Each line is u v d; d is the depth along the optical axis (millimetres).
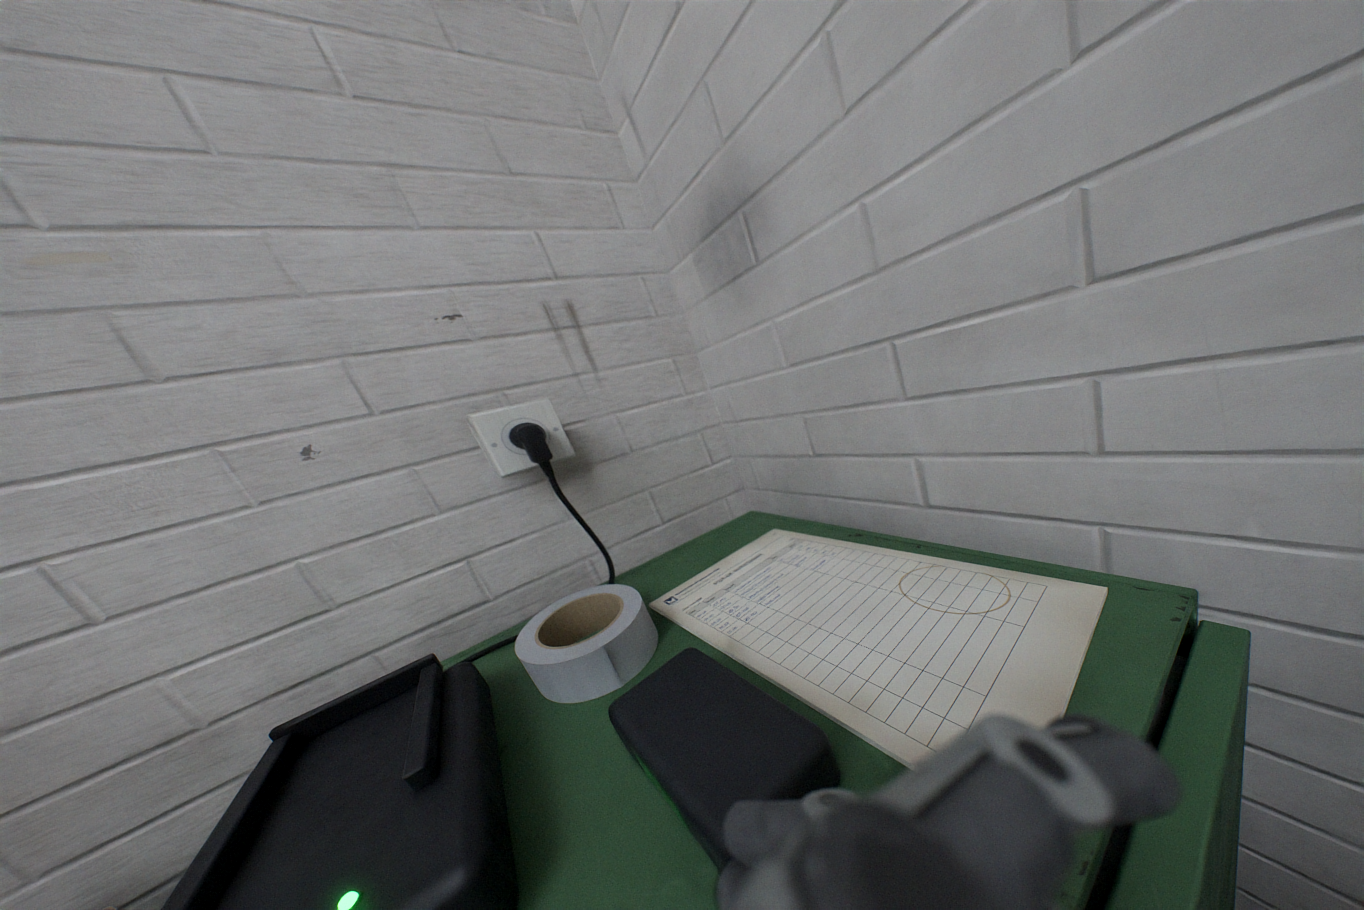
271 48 348
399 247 403
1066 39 212
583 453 517
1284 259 192
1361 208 172
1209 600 270
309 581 380
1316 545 223
